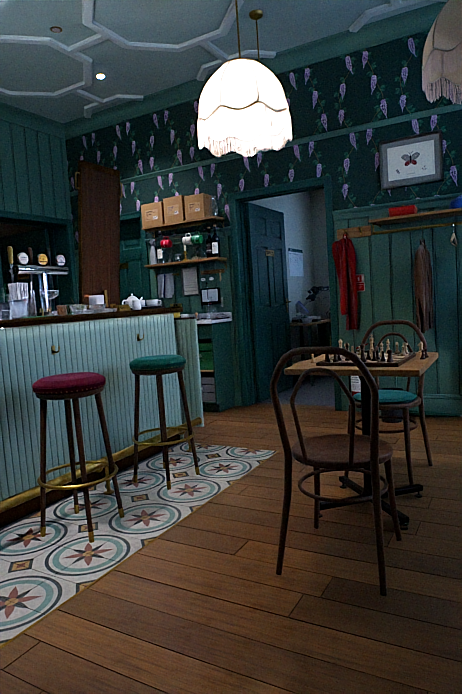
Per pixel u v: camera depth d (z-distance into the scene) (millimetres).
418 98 4020
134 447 3063
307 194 7079
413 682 1345
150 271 5535
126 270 5849
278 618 1670
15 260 6383
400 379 4339
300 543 2176
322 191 7070
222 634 1605
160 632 1634
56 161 5833
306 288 6984
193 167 5114
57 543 2321
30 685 1424
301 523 2371
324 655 1477
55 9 3546
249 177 4830
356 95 4256
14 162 5333
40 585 1965
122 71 4588
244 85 2673
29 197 5499
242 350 5050
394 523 2125
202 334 4843
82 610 1782
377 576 1877
